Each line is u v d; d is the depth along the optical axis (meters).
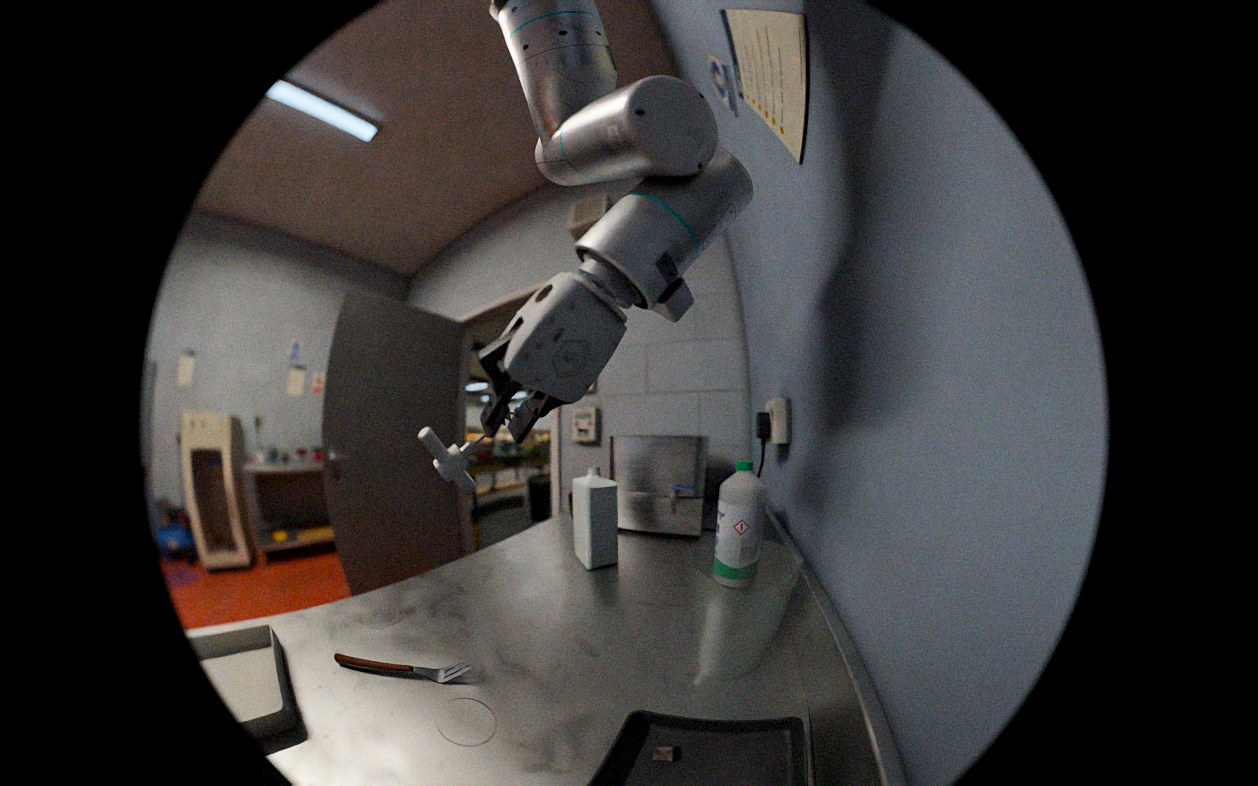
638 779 0.060
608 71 0.077
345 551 0.742
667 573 0.447
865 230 0.104
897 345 0.110
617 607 0.340
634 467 0.664
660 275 0.191
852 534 0.173
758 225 0.431
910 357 0.097
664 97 0.074
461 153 0.873
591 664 0.216
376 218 1.074
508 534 2.580
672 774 0.063
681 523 0.615
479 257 1.637
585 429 1.188
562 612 0.319
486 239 1.635
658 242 0.172
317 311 1.121
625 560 0.508
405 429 1.246
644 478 0.653
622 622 0.302
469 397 13.305
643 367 1.114
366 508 0.943
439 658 0.165
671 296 0.219
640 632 0.279
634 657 0.230
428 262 2.073
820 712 0.074
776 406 0.431
